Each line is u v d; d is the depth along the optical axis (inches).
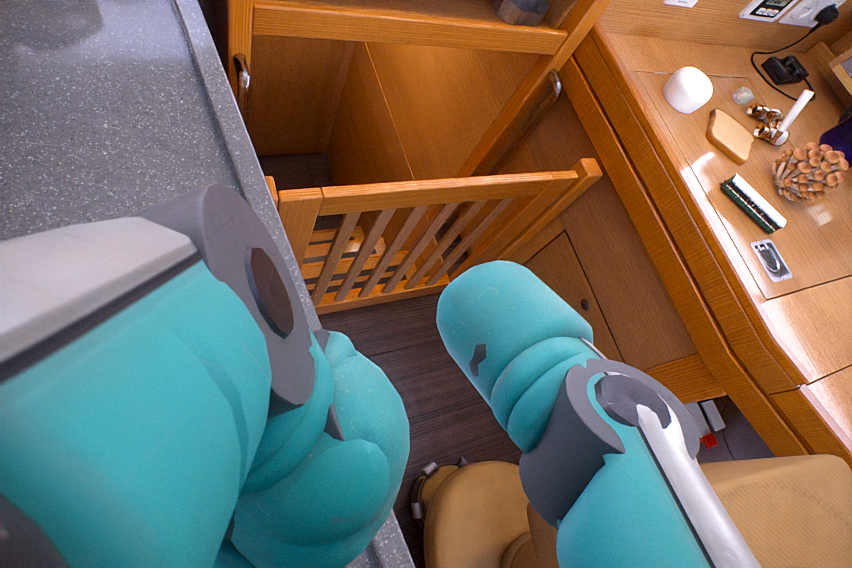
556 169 43.66
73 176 13.36
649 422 2.89
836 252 36.11
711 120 37.12
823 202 38.57
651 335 37.06
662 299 35.69
